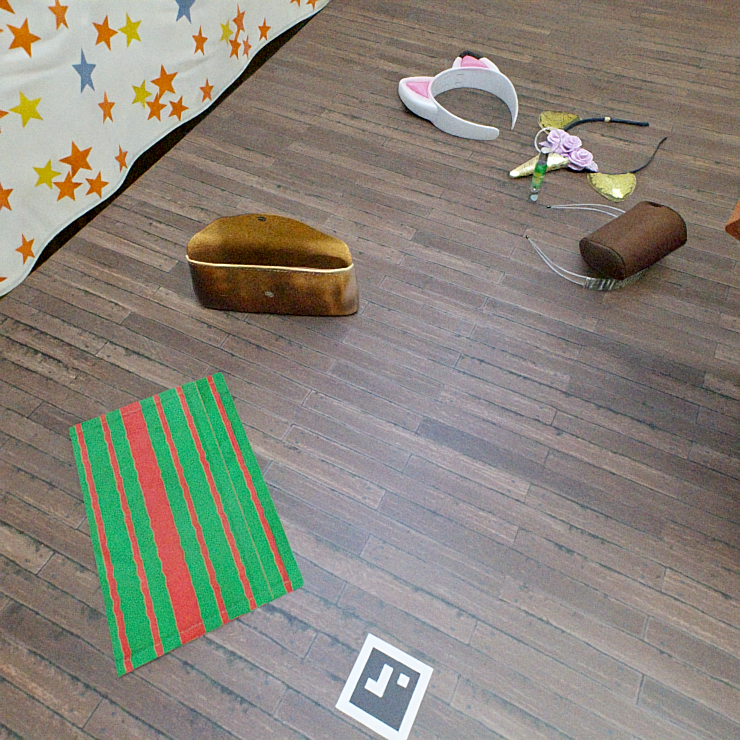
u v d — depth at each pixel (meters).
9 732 0.471
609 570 0.528
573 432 0.604
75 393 0.640
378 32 1.049
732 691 0.477
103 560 0.538
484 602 0.514
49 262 0.749
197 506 0.564
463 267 0.734
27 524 0.561
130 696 0.481
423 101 0.879
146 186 0.828
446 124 0.877
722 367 0.645
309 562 0.535
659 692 0.477
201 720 0.470
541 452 0.592
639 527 0.549
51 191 0.747
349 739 0.461
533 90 0.943
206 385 0.641
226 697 0.478
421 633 0.501
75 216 0.791
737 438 0.598
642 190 0.807
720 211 0.780
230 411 0.623
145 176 0.840
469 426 0.609
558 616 0.507
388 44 1.027
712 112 0.898
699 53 0.987
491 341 0.670
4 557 0.544
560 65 0.980
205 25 0.872
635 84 0.945
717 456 0.587
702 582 0.522
